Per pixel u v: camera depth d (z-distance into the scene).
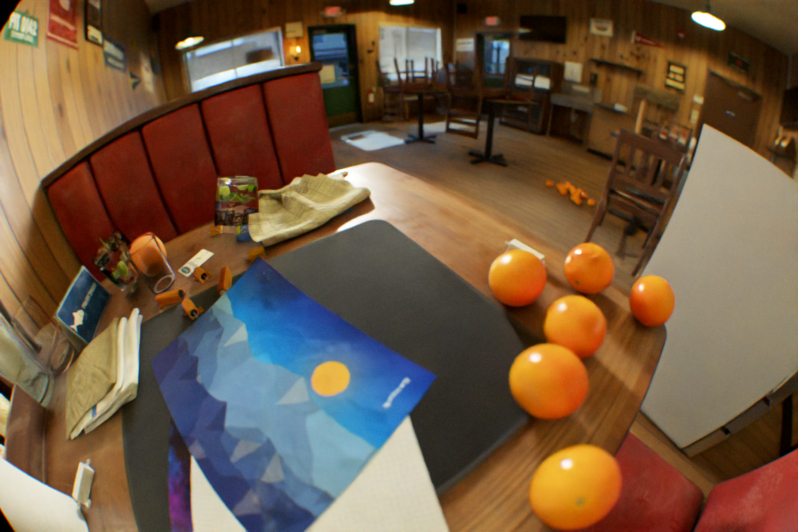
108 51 0.583
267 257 0.384
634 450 0.362
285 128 0.836
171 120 0.559
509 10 3.518
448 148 3.310
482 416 0.204
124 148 0.481
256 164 0.833
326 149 0.977
